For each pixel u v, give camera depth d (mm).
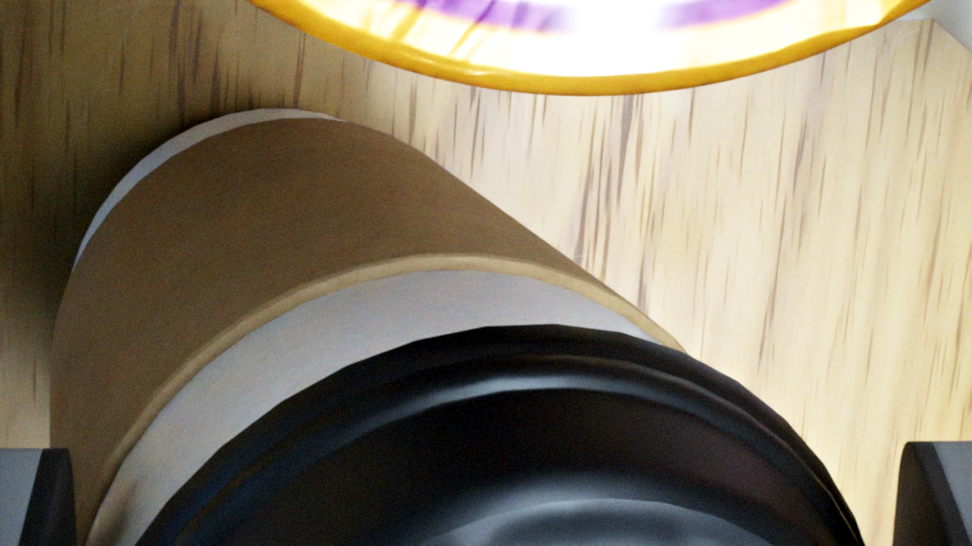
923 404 304
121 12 260
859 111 289
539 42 160
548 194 281
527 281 200
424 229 207
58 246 267
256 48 266
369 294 194
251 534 172
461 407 174
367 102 271
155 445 192
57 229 266
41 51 259
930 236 297
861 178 292
